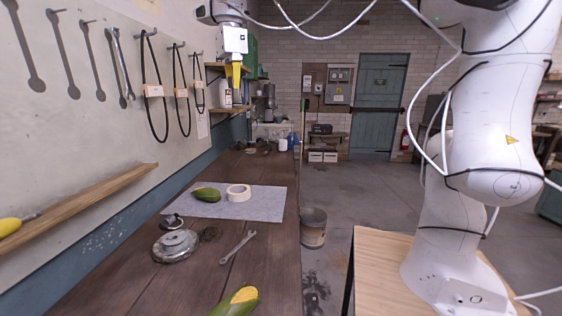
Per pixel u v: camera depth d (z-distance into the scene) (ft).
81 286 1.709
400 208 8.232
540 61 1.037
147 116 2.422
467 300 1.472
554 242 6.431
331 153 12.922
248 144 6.128
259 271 1.869
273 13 11.558
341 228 7.006
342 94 12.248
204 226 2.484
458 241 1.395
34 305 1.530
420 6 1.386
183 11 3.515
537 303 4.548
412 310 1.500
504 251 6.041
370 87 12.538
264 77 9.802
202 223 2.539
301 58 12.202
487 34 1.110
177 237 2.128
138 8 2.485
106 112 2.009
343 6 11.272
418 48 11.699
